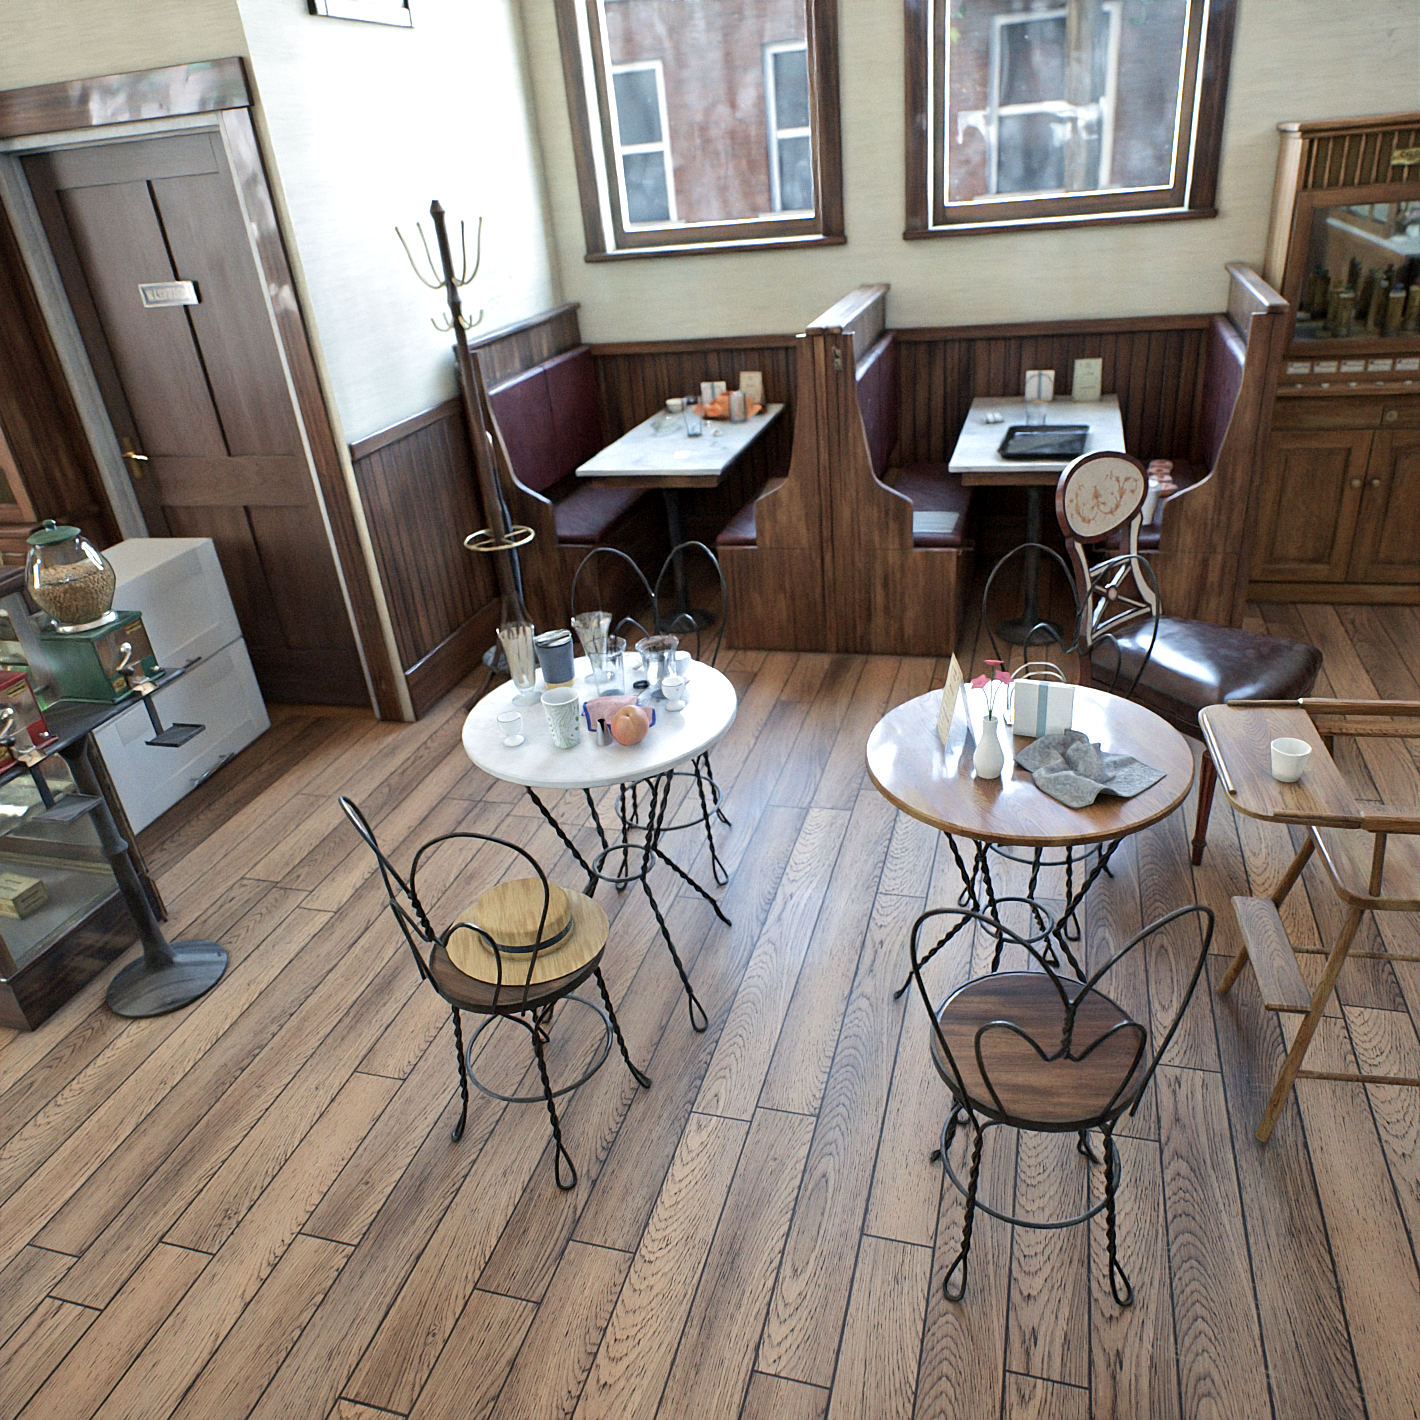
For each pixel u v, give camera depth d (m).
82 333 3.819
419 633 4.115
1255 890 2.803
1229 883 2.838
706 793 3.469
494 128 4.445
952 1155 2.163
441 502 4.215
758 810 3.353
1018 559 5.077
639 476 4.291
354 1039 2.611
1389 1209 1.975
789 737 3.749
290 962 2.894
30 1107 2.506
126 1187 2.276
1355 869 1.958
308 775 3.815
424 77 3.951
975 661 4.150
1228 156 4.143
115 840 2.660
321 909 3.096
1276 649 2.861
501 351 4.454
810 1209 2.082
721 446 4.420
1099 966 2.605
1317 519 4.185
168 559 3.652
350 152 3.572
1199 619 3.855
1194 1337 1.801
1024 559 5.070
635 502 4.807
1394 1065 2.264
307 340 3.480
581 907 2.228
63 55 3.277
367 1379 1.863
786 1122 2.273
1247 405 3.491
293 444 3.788
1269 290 3.563
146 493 4.074
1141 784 1.934
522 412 4.531
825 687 4.067
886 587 4.132
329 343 3.524
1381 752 3.330
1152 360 4.544
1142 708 2.185
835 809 3.319
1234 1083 2.259
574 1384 1.824
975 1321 1.858
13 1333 2.000
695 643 4.541
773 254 4.774
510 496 4.405
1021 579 4.851
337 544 3.816
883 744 2.149
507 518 4.067
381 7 3.640
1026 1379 1.765
